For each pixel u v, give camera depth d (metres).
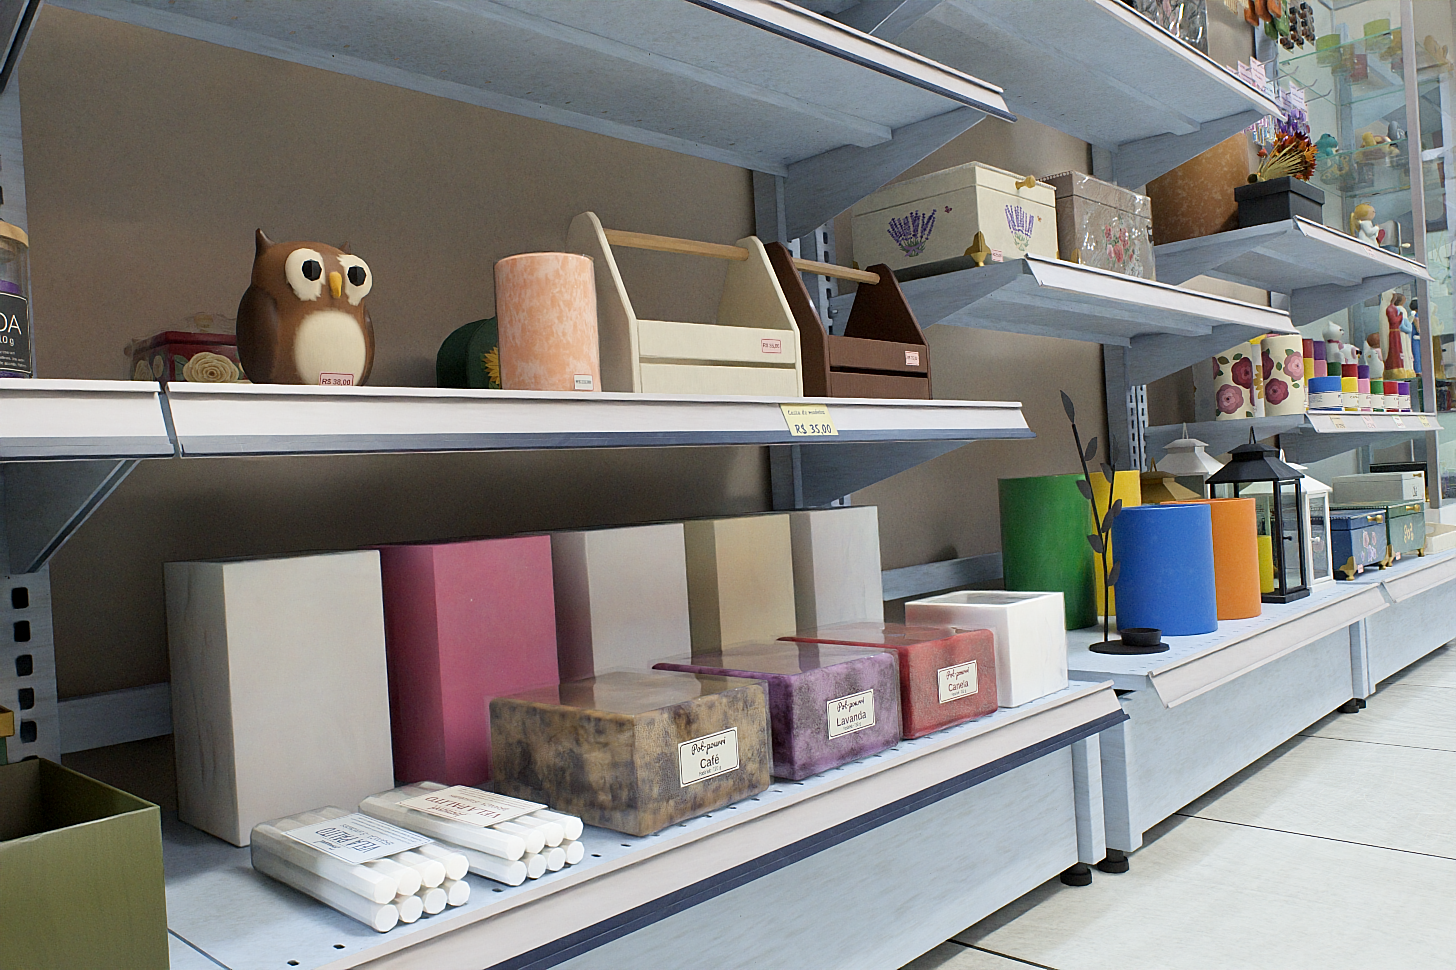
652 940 0.766
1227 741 1.477
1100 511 1.704
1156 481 1.880
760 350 1.002
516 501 1.206
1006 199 1.390
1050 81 1.786
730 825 0.762
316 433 0.652
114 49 0.937
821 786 0.834
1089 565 1.603
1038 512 1.589
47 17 0.903
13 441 0.541
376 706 0.855
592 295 0.844
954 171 1.362
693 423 0.873
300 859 0.671
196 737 0.828
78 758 0.896
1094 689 1.144
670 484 1.367
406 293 1.122
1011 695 1.086
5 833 0.647
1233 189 2.166
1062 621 1.168
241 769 0.782
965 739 0.970
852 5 1.361
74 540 0.901
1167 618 1.471
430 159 1.148
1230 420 2.086
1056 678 1.153
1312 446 2.826
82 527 0.905
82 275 0.913
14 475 0.802
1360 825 1.343
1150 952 1.029
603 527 1.162
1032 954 1.040
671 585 1.078
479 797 0.756
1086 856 1.192
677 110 1.229
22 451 0.538
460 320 1.165
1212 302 1.704
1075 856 1.189
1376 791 1.473
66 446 0.552
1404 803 1.416
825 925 0.895
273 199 1.029
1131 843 1.219
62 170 0.906
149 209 0.952
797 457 1.459
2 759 0.694
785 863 0.778
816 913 0.888
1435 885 1.145
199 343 0.838
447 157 1.162
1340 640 1.866
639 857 0.704
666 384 0.926
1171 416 2.427
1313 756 1.661
